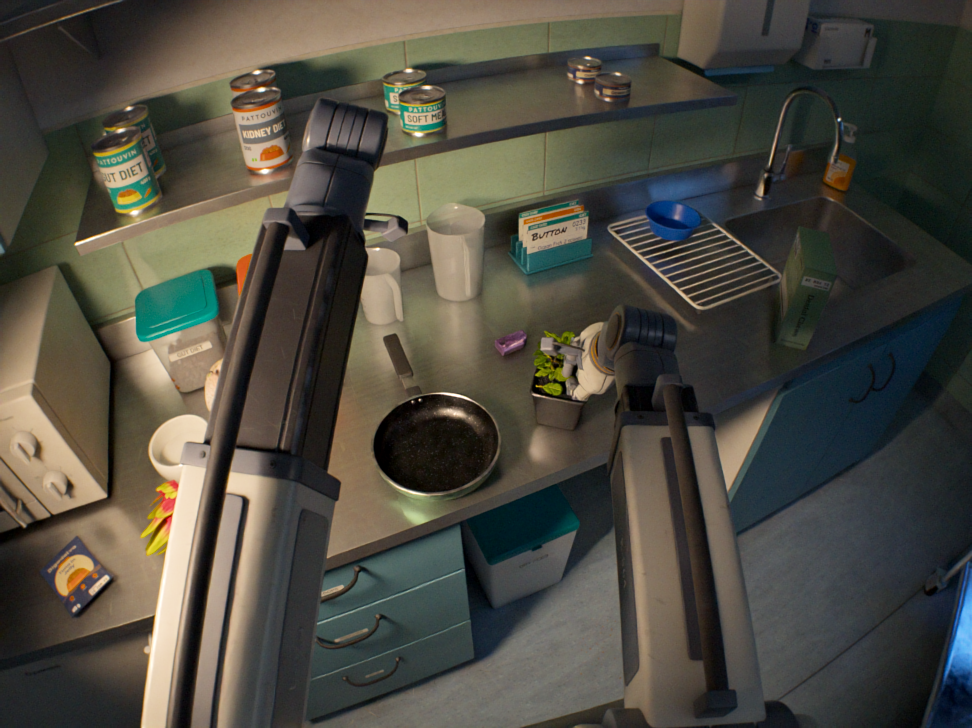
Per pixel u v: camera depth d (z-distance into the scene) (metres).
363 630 1.099
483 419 0.992
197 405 1.058
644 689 0.368
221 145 0.931
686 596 0.405
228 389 0.348
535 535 1.460
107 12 0.757
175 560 0.343
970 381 1.958
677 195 1.511
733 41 1.121
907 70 1.573
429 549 0.985
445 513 0.894
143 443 0.996
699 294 1.246
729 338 1.147
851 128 1.476
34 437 0.756
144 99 0.875
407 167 1.185
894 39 1.460
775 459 1.431
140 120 0.795
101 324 1.098
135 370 1.129
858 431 1.641
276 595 0.334
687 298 1.188
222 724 0.306
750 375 1.075
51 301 0.878
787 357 1.106
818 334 1.151
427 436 0.992
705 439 0.506
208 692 0.311
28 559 0.821
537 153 1.287
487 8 1.019
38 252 0.951
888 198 2.003
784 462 1.481
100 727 1.014
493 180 1.290
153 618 0.775
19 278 0.961
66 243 0.968
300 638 0.365
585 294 1.251
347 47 0.969
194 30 0.840
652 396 0.552
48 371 0.799
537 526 1.478
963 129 1.673
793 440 1.403
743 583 0.412
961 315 1.927
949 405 2.077
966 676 1.186
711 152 1.488
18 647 0.713
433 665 1.388
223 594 0.331
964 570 1.389
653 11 1.144
